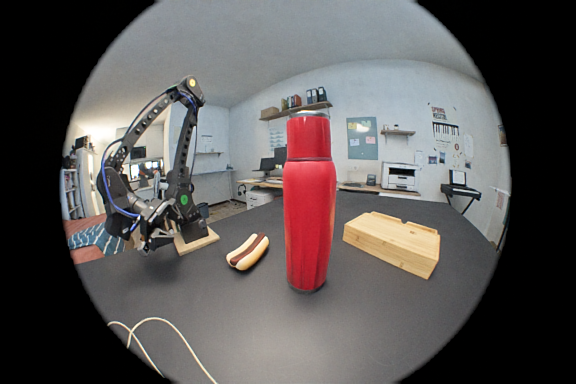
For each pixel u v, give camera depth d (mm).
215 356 65
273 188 2088
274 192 1950
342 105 1570
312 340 113
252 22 646
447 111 649
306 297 207
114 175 112
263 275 272
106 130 1129
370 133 1435
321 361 70
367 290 193
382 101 1232
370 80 1230
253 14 529
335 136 1736
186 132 350
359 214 586
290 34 888
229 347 90
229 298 196
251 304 189
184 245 333
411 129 1094
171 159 2129
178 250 301
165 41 427
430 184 1047
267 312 173
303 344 107
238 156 3095
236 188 3367
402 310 111
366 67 1187
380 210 601
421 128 1000
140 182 1789
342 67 1387
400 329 75
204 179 2840
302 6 444
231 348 89
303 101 1895
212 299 184
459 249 144
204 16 366
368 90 1296
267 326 143
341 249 352
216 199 3149
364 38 737
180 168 364
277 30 815
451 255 152
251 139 2730
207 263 291
